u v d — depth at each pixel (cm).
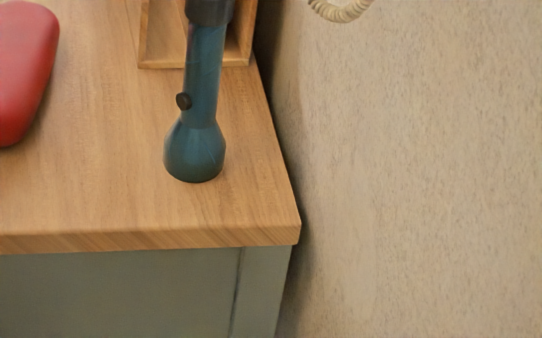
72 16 91.4
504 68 47.2
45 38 82.8
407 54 59.5
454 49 52.8
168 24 90.7
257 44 98.2
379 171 64.8
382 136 64.1
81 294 79.3
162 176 77.7
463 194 52.2
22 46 80.8
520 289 46.1
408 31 59.2
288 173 87.6
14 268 76.4
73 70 85.7
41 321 80.5
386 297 64.0
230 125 82.9
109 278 78.7
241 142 81.6
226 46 89.3
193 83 73.0
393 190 62.4
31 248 72.9
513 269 46.8
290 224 75.8
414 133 58.7
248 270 79.8
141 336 83.5
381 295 64.9
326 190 76.5
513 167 46.6
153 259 78.2
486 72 49.1
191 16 69.5
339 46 72.4
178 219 74.6
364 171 67.7
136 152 79.3
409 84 59.3
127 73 86.3
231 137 81.9
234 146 81.1
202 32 70.3
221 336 85.2
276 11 90.4
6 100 76.1
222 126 82.7
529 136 45.0
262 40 96.0
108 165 77.8
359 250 69.1
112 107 82.8
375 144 65.4
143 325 82.7
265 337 85.2
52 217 73.2
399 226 61.5
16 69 78.7
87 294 79.4
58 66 85.9
